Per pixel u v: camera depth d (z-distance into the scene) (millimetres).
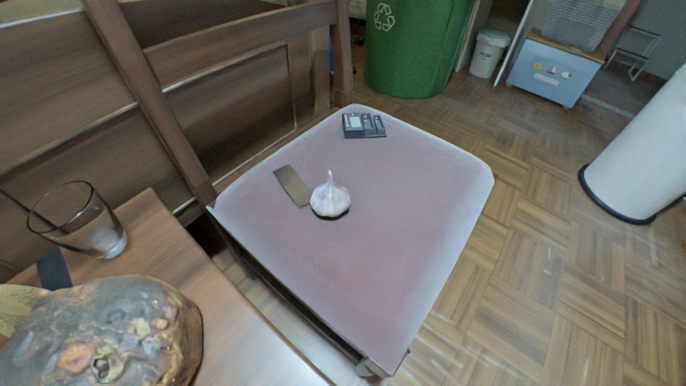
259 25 372
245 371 234
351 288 307
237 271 789
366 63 1563
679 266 798
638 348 619
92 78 288
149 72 278
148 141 393
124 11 279
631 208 911
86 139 315
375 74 1520
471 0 1173
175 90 389
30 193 284
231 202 397
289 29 418
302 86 631
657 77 2164
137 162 394
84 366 152
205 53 328
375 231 356
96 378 151
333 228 360
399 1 1139
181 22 342
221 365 236
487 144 1267
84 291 192
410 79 1429
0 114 228
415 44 1268
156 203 372
